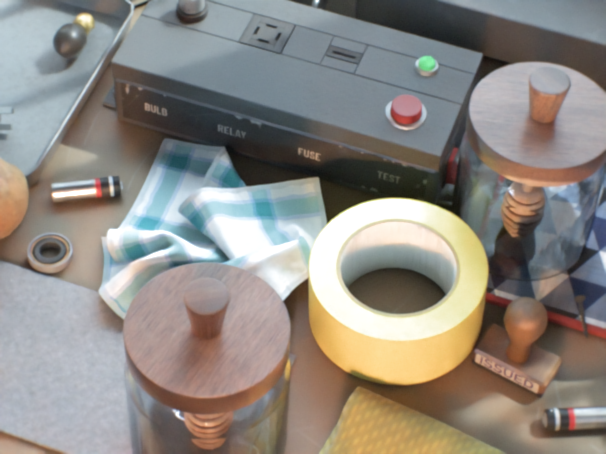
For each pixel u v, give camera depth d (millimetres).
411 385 1056
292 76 1152
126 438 1019
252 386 906
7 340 1065
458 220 1078
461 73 1159
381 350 1026
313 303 1052
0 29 1261
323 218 1139
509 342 1048
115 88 1176
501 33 1231
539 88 1022
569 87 1025
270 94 1139
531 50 1233
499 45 1240
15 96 1214
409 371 1043
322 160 1151
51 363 1054
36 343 1064
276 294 948
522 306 1020
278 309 941
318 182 1143
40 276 1101
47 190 1156
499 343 1061
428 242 1083
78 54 1230
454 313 1029
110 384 1045
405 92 1145
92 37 1258
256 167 1177
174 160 1177
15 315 1079
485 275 1048
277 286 1066
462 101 1141
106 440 1017
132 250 1091
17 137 1186
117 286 1073
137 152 1183
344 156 1140
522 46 1233
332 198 1160
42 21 1268
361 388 1041
